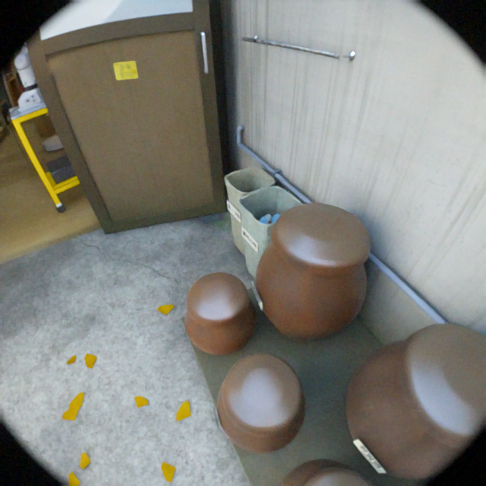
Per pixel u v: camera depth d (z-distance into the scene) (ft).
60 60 3.533
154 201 5.786
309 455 2.699
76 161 4.671
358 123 2.756
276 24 3.274
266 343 3.684
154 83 4.199
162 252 5.553
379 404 1.955
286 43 2.987
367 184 2.955
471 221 2.014
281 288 2.761
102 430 3.192
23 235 6.079
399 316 3.157
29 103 5.182
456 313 2.399
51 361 3.857
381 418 1.900
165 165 5.281
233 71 4.837
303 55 3.083
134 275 5.119
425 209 2.391
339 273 2.391
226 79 5.223
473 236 2.036
